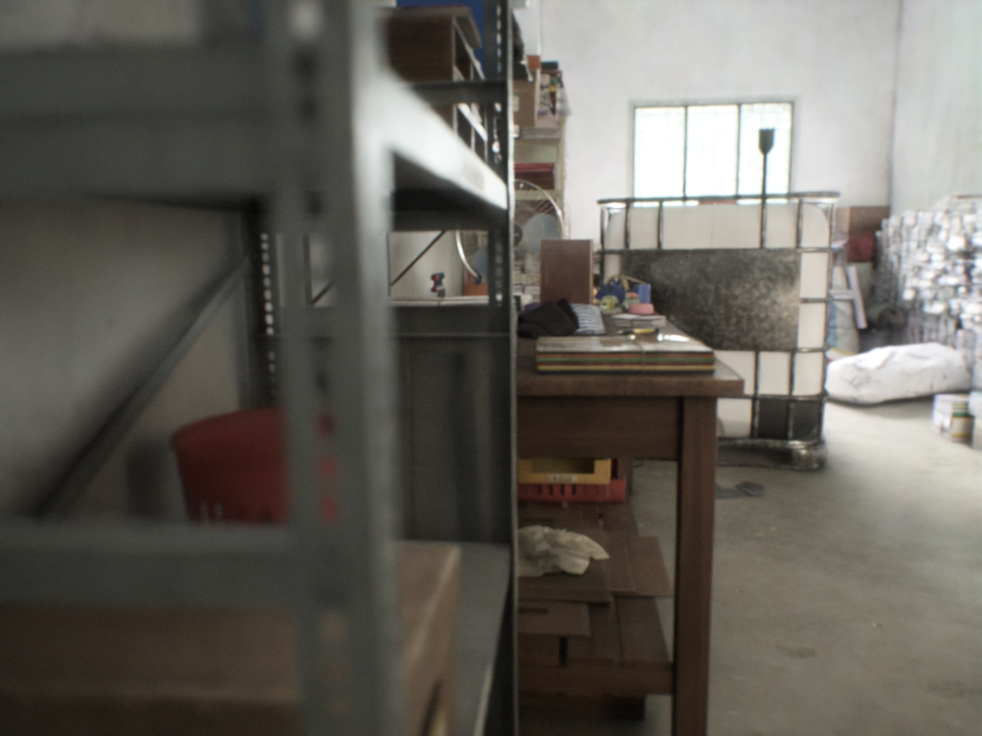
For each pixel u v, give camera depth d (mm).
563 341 1497
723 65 7103
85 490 852
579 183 7381
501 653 1381
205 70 330
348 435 342
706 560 1389
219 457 801
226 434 995
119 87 335
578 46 7190
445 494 1359
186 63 330
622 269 3511
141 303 963
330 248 330
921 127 6506
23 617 611
